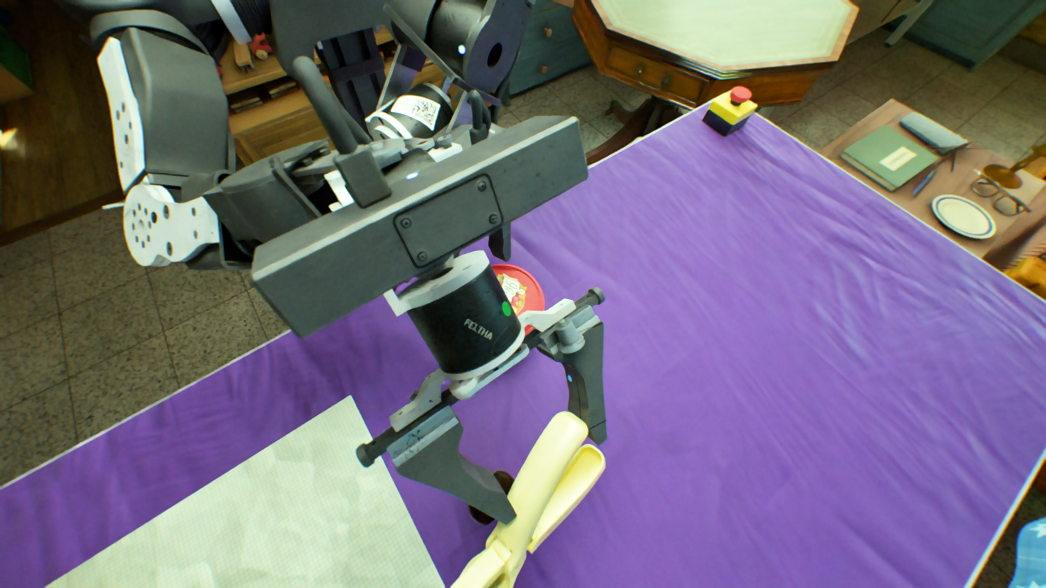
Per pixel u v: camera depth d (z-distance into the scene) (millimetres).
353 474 488
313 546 449
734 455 511
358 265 119
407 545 452
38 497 467
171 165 297
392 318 598
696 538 463
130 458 491
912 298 641
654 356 578
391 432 211
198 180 239
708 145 819
